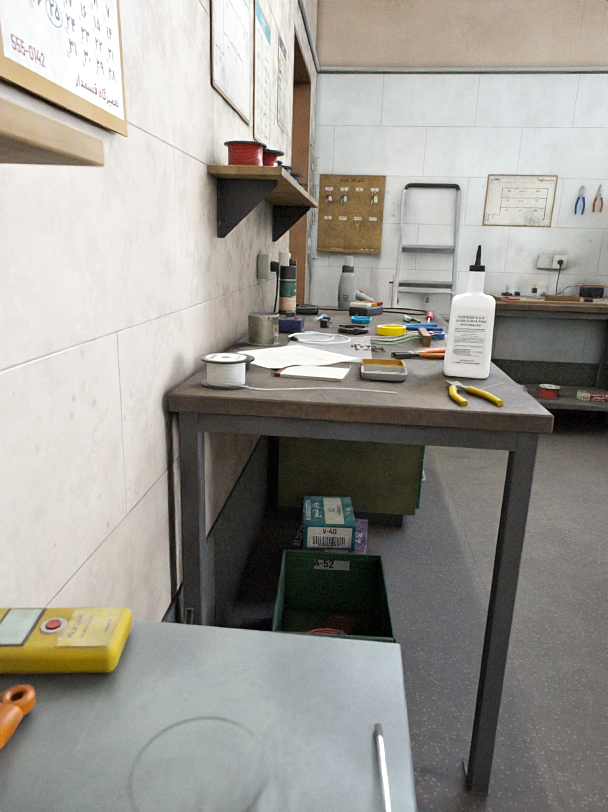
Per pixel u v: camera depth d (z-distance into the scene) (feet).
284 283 7.055
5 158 1.279
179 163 3.631
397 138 12.427
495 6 11.662
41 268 2.132
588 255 12.672
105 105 2.451
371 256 13.121
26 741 1.304
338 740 1.330
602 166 12.190
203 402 3.507
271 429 3.563
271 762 1.268
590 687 5.179
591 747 4.558
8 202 1.916
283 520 8.079
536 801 4.097
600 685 5.208
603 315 11.224
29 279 2.059
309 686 1.487
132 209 2.935
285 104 8.011
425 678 5.204
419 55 12.013
